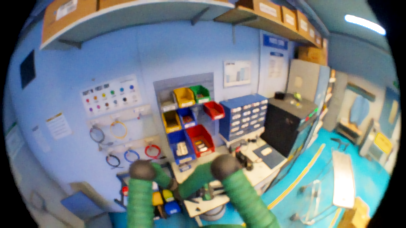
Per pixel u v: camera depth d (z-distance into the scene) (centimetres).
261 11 56.8
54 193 42.0
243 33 83.6
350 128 165.5
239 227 32.1
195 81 85.9
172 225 108.6
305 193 114.5
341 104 174.1
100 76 57.2
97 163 76.8
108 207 102.4
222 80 94.8
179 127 76.9
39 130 36.2
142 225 20.5
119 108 70.7
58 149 52.7
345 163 58.1
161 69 73.1
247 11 48.4
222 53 84.9
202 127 101.9
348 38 102.2
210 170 33.7
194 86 86.1
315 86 95.1
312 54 94.3
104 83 59.9
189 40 71.8
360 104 121.6
